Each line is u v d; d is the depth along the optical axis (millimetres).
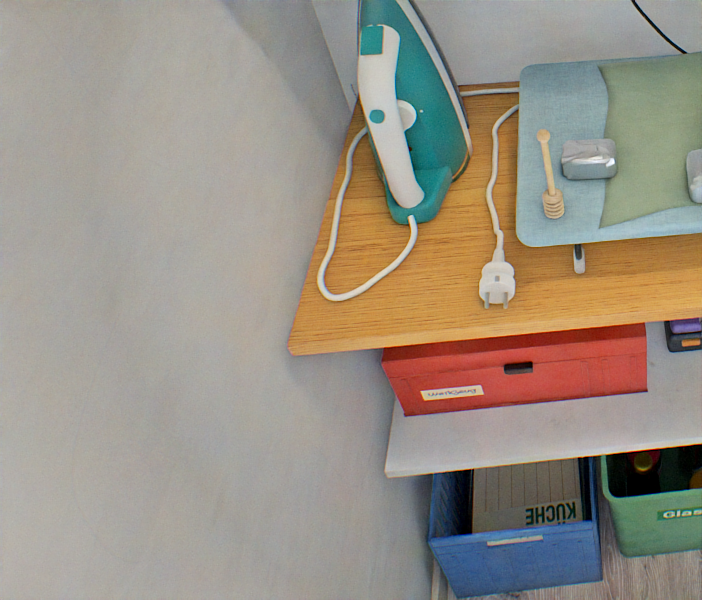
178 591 569
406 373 1019
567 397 1107
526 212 759
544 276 812
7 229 430
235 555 657
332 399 918
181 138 622
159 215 582
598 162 776
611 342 1022
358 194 904
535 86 914
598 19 1018
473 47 1026
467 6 982
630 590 1348
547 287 801
